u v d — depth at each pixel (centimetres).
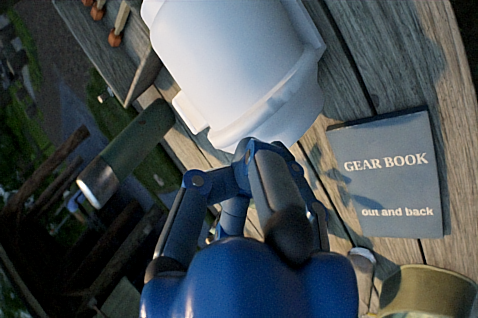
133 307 321.2
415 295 37.4
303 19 28.7
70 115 453.3
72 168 608.3
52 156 378.2
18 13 334.2
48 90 468.5
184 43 21.8
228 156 58.0
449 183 28.6
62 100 431.5
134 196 476.2
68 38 256.7
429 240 35.9
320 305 7.6
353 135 33.5
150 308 8.6
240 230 16.7
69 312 543.2
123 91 54.6
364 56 27.8
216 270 7.4
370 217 40.0
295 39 24.0
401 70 25.8
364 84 31.3
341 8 26.3
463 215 29.2
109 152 51.0
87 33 51.7
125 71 55.6
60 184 585.6
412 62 24.4
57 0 48.2
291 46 23.2
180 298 8.2
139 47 52.4
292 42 23.4
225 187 15.2
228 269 7.3
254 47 21.4
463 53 19.9
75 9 50.7
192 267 8.0
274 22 22.0
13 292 1470.2
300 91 22.7
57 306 285.2
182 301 7.9
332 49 29.9
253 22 21.1
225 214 16.6
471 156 24.6
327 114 35.9
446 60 21.6
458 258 33.4
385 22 24.0
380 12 23.8
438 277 36.2
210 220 191.2
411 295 38.1
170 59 23.9
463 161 25.7
